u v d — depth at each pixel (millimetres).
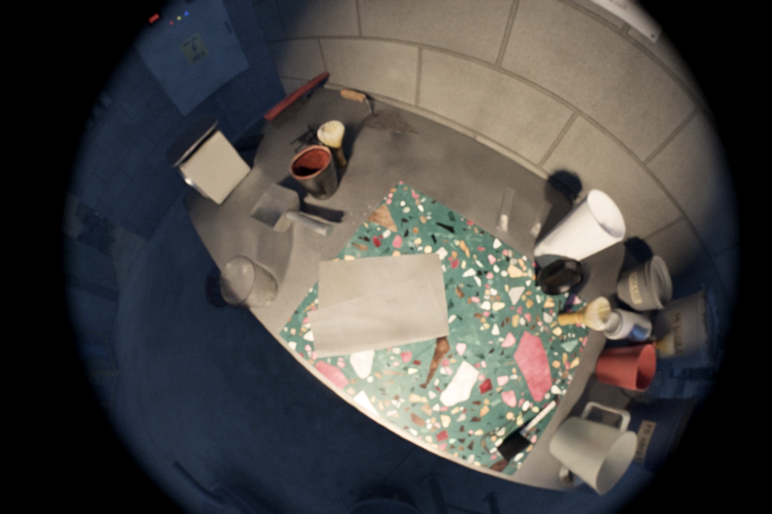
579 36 162
